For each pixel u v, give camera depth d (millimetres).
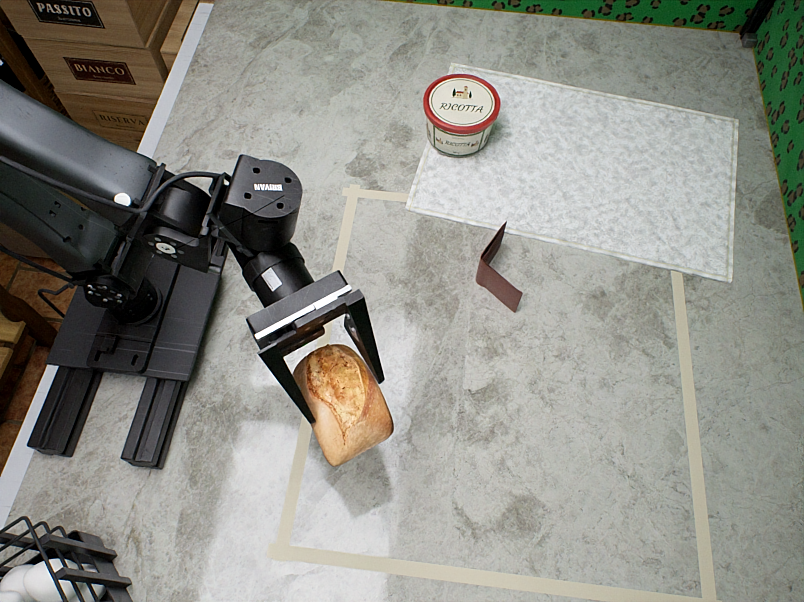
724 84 1074
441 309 868
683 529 735
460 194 955
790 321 863
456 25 1139
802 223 898
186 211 568
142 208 538
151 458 729
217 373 822
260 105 1044
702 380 822
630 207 946
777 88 1012
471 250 913
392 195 959
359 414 596
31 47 1586
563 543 727
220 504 744
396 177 975
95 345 778
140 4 1490
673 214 941
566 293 881
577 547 725
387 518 738
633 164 985
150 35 1558
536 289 884
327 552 720
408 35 1126
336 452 591
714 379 823
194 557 717
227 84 1066
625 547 725
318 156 994
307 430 787
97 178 526
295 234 924
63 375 776
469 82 964
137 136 1841
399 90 1062
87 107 1760
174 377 770
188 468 764
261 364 828
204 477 759
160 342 791
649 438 785
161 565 713
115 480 757
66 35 1535
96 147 532
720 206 948
